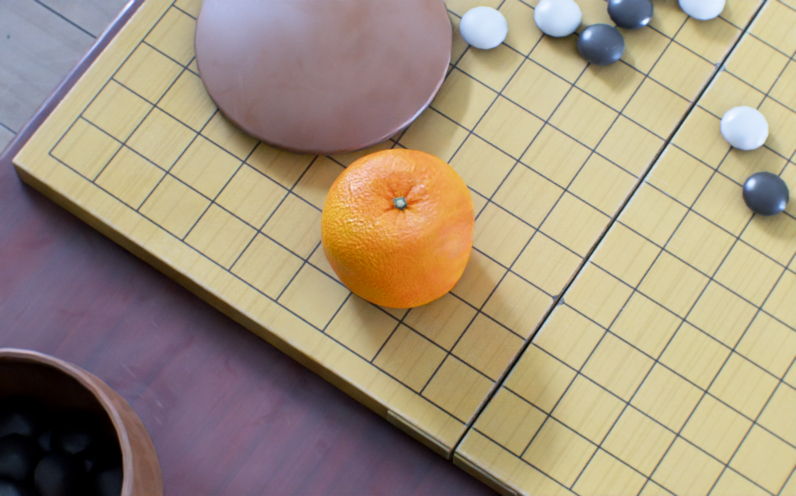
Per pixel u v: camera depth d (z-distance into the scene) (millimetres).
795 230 872
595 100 895
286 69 878
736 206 876
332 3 890
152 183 875
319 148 872
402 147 884
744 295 860
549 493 825
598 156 884
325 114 874
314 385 859
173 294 874
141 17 907
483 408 845
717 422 838
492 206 874
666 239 870
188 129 886
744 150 887
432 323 853
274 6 890
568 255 866
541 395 841
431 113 891
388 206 823
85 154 880
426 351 848
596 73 900
